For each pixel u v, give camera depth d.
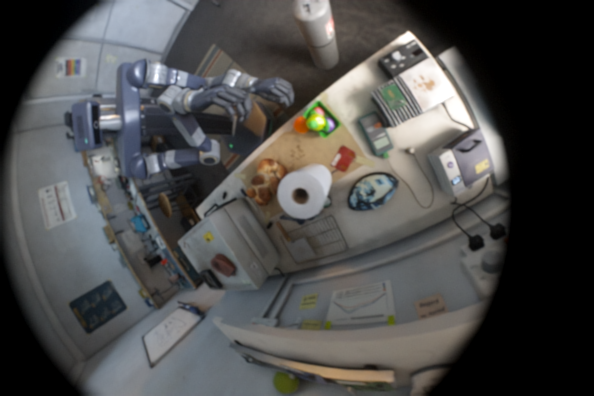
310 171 0.362
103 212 1.363
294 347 0.199
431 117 0.257
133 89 0.423
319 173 0.383
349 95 0.379
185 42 1.391
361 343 0.123
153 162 0.608
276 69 1.072
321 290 0.524
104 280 1.217
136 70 0.361
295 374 0.197
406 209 0.393
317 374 0.157
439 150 0.257
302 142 0.525
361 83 0.342
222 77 0.474
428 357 0.073
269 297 0.688
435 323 0.074
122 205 1.729
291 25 0.821
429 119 0.264
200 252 0.712
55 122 1.135
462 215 0.266
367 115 0.359
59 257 0.924
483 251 0.072
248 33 1.018
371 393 0.125
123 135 0.474
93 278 1.134
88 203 1.388
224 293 1.020
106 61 1.104
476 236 0.166
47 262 0.797
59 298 0.758
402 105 0.266
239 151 1.300
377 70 0.296
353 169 0.460
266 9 0.822
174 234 2.129
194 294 1.339
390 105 0.285
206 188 2.091
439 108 0.231
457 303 0.137
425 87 0.207
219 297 0.995
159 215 2.084
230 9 0.949
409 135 0.320
